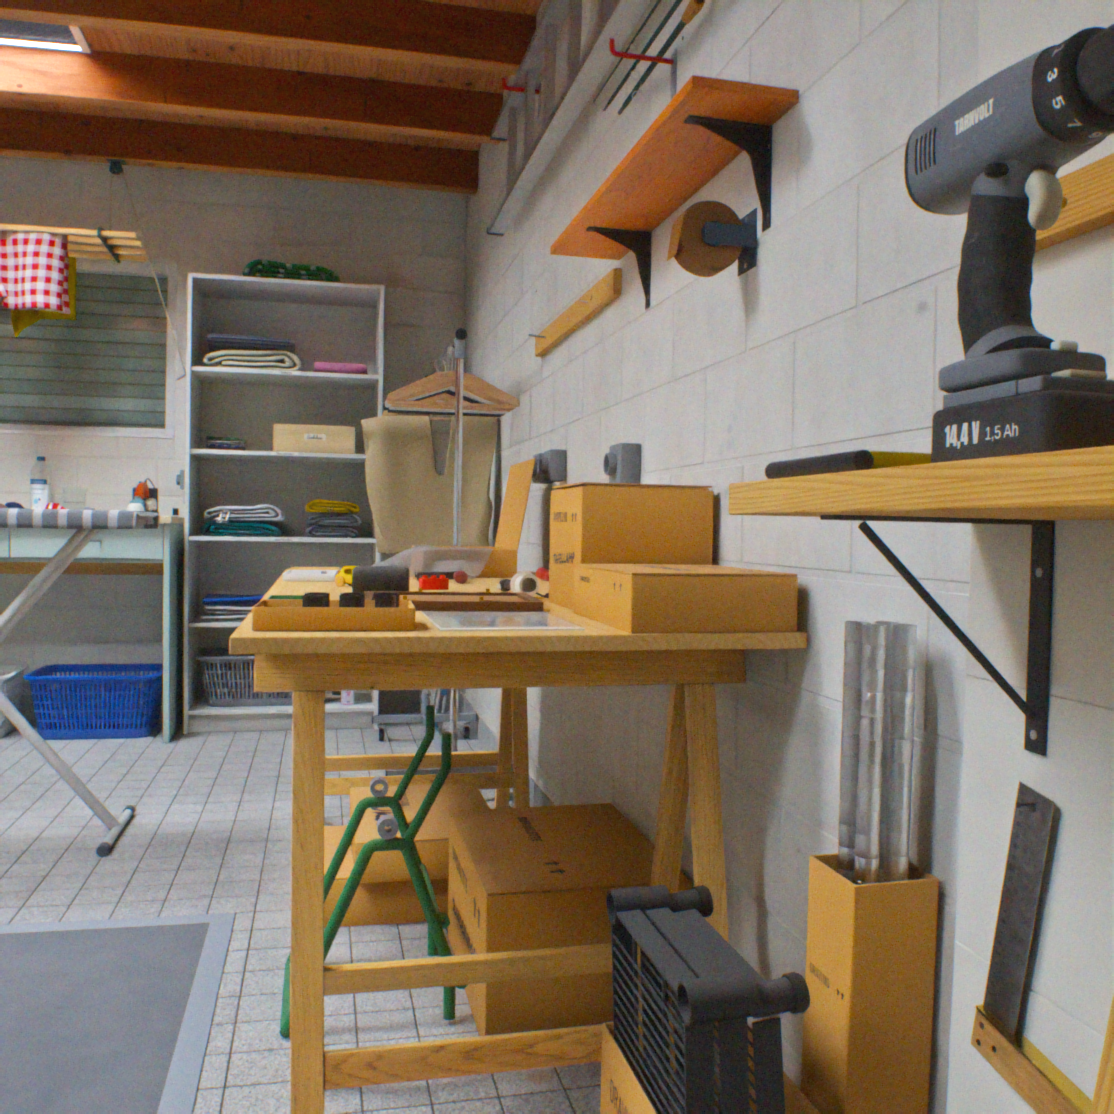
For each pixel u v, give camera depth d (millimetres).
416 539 3639
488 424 3676
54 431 4284
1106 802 739
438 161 4286
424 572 2405
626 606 1290
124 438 4357
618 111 2123
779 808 1412
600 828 2004
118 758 3628
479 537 3643
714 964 1026
